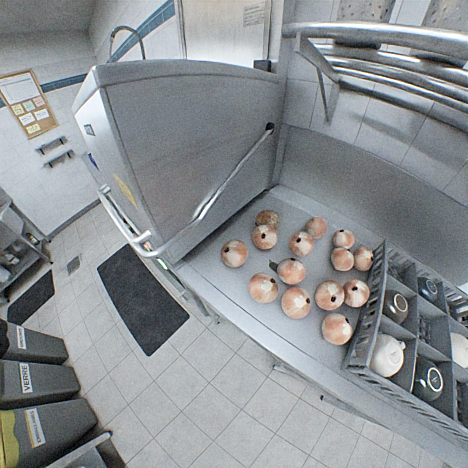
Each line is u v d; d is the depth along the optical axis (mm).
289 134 606
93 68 111
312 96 452
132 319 1133
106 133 207
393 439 430
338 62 234
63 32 643
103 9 533
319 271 497
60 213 1737
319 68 217
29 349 535
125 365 887
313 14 241
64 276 1345
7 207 936
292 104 523
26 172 1116
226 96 306
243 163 484
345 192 593
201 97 264
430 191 327
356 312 392
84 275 1379
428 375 170
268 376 889
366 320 332
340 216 658
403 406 185
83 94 180
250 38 337
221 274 500
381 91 289
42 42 577
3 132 735
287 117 577
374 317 303
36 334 669
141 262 1513
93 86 133
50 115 1047
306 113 514
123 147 213
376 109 336
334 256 471
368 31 87
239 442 590
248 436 616
